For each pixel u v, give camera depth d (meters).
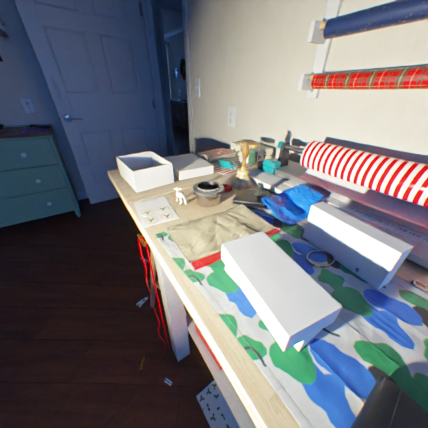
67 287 1.444
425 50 0.574
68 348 1.116
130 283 1.481
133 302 1.352
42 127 1.837
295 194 0.649
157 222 0.564
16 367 1.049
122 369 1.035
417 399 0.254
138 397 0.945
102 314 1.278
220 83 1.290
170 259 0.447
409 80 0.552
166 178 0.766
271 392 0.255
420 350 0.299
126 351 1.103
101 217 2.205
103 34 1.859
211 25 1.215
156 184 0.752
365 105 0.708
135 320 1.249
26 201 1.877
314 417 0.237
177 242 0.478
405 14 0.532
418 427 0.219
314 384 0.261
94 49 1.866
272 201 0.606
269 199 0.607
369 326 0.325
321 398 0.250
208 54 1.307
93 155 2.218
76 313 1.283
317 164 0.713
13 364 1.060
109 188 2.460
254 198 0.644
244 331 0.316
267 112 1.056
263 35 0.954
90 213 2.269
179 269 0.423
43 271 1.565
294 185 0.730
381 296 0.372
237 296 0.369
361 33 0.670
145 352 1.100
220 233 0.509
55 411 0.912
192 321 0.994
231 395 0.758
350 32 0.634
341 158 0.650
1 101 1.858
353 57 0.701
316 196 0.610
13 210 1.856
